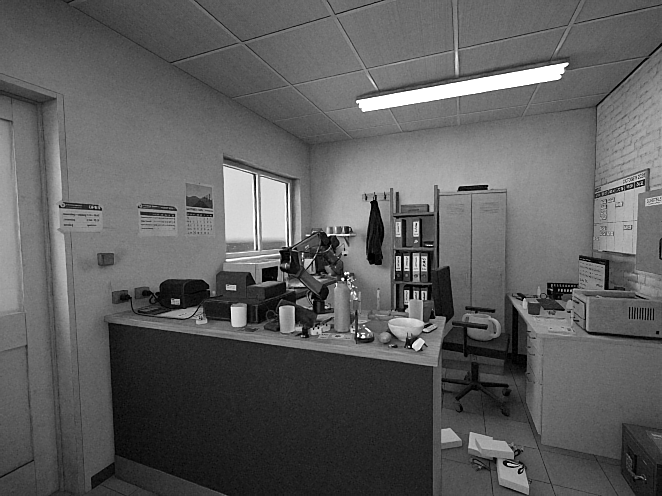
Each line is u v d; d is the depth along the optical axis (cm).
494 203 302.6
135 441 177.0
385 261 396.6
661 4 171.4
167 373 164.9
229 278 173.8
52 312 170.1
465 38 198.9
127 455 180.2
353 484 128.6
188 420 161.0
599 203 298.7
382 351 119.9
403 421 119.5
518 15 178.5
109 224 184.8
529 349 237.5
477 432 222.2
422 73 241.5
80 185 170.7
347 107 303.8
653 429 174.5
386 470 123.0
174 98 226.0
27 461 164.2
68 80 165.2
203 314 170.4
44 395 169.5
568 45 208.0
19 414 161.1
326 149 418.3
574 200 320.9
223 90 265.0
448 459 196.1
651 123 220.3
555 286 303.4
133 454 178.3
